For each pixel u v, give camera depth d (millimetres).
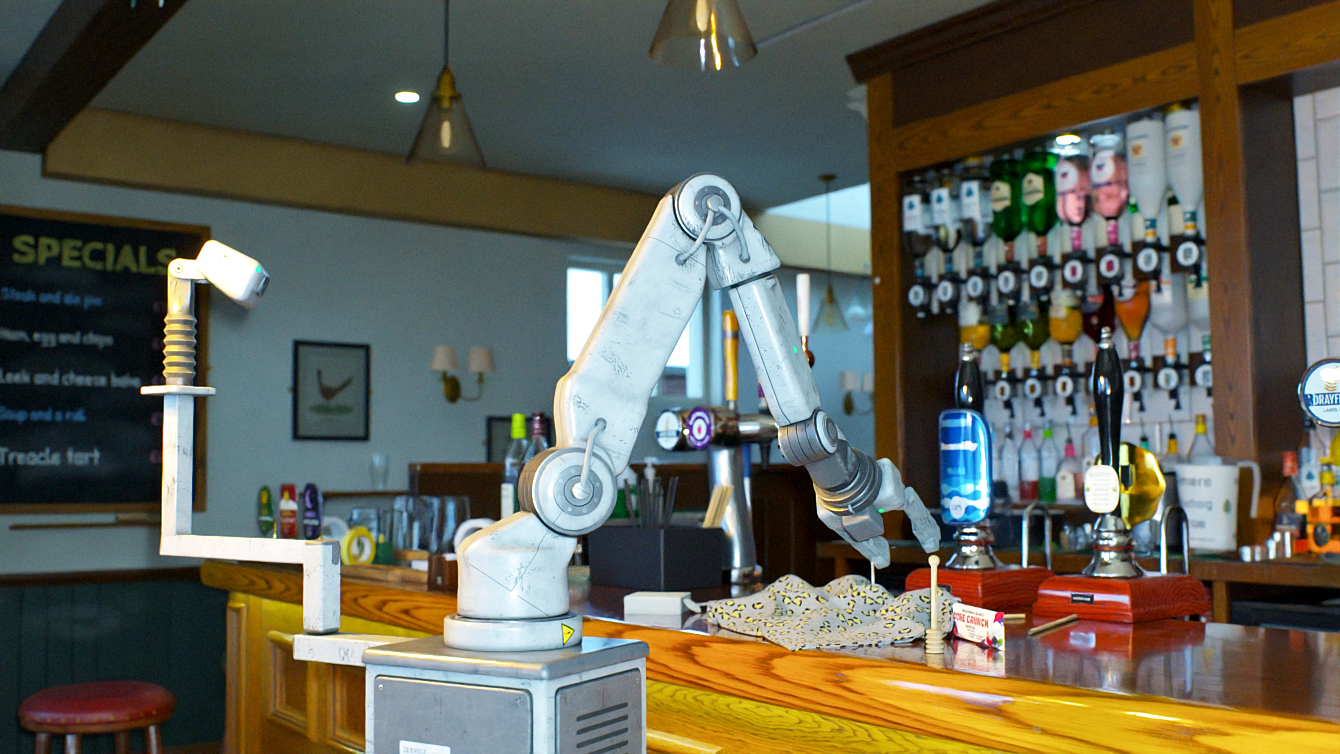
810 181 6319
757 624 1624
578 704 1041
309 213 5577
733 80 4690
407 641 1145
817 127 5335
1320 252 3430
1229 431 3288
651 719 1854
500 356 6119
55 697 2728
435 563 2366
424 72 4561
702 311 7044
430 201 5788
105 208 5051
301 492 5421
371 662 1097
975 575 1904
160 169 5057
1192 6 3425
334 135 5385
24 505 4780
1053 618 1759
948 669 1313
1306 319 3452
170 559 5118
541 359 6259
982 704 1250
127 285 5077
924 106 4192
